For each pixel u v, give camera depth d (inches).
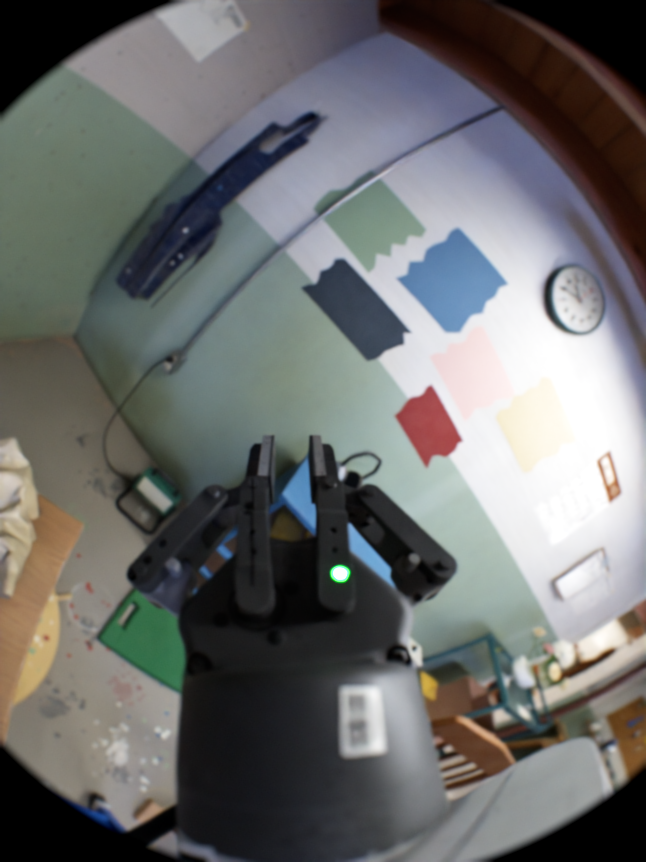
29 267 24.17
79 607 23.09
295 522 36.83
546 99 18.01
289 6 10.55
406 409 37.96
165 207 31.24
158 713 21.14
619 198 21.18
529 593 43.70
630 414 31.48
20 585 7.97
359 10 13.16
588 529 38.03
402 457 40.04
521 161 24.37
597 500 36.29
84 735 12.58
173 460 47.24
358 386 38.22
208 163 31.06
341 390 38.75
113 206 28.34
